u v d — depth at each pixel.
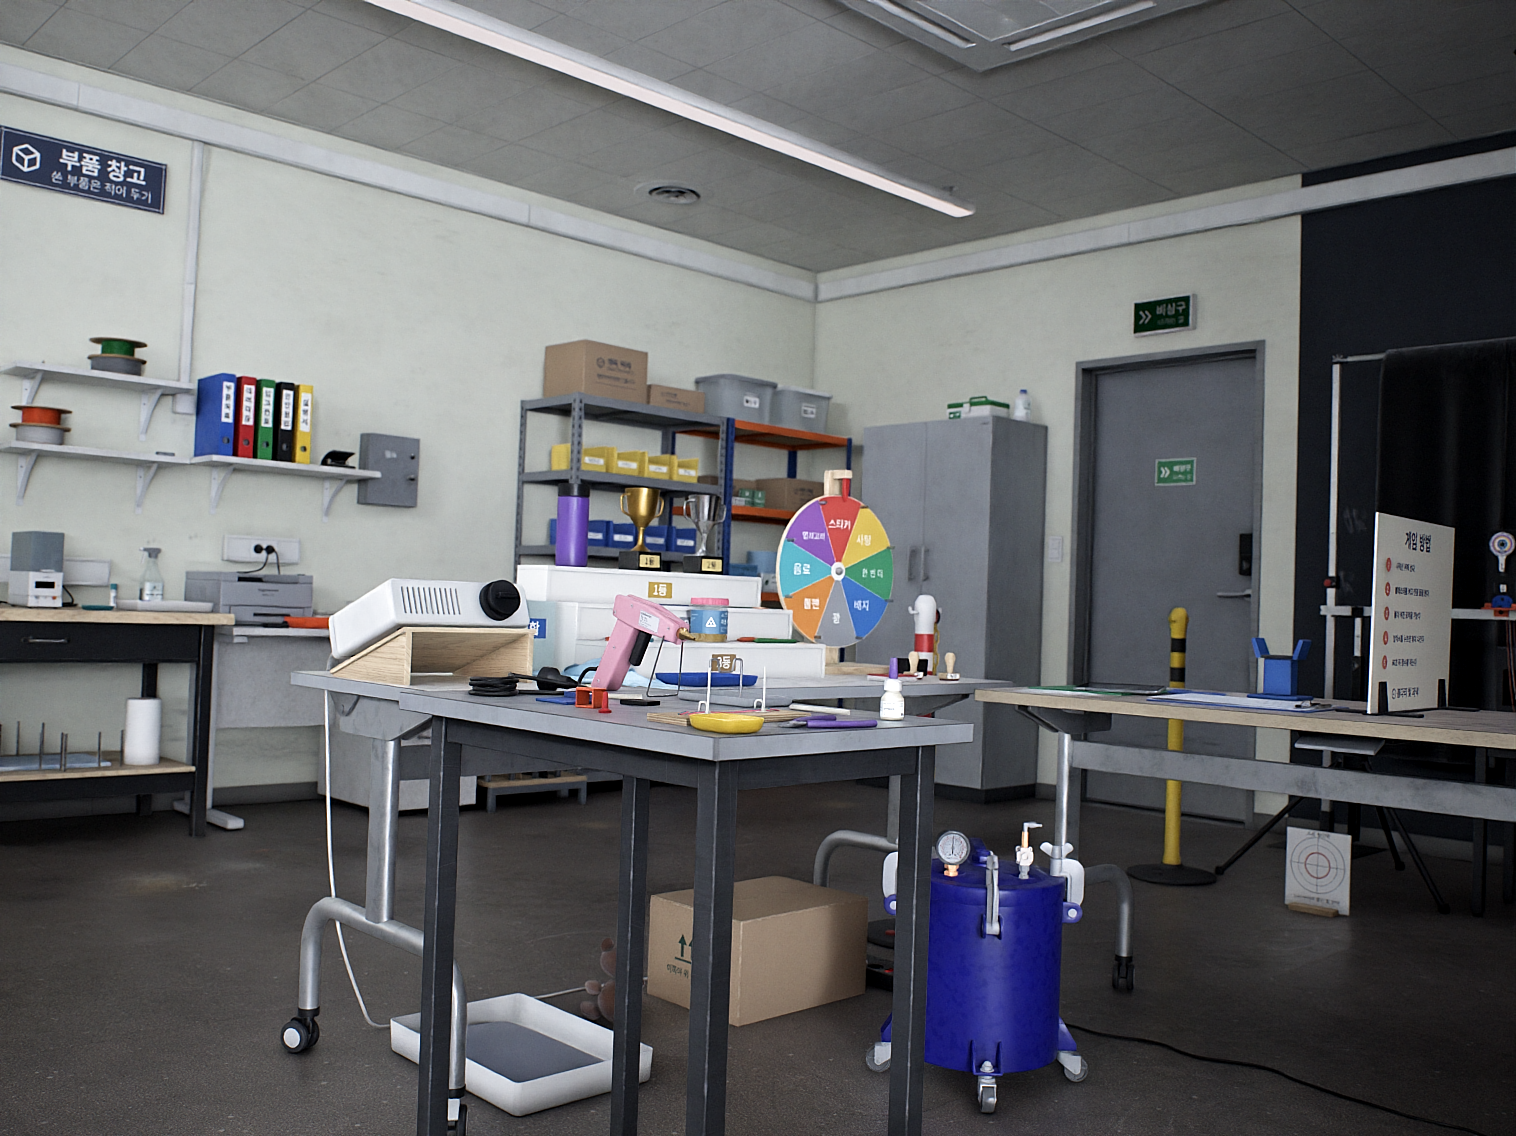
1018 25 4.265
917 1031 1.660
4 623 4.174
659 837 4.980
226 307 5.294
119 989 2.832
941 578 6.349
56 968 2.962
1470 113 4.880
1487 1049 2.749
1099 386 6.429
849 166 5.646
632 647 1.991
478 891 3.947
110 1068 2.364
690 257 6.938
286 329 5.470
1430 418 4.979
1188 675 6.022
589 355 6.070
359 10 4.381
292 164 5.450
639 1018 2.066
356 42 4.642
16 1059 2.382
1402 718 2.317
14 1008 2.668
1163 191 5.960
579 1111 2.270
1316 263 5.566
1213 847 5.171
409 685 2.264
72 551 4.894
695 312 7.028
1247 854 5.036
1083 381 6.377
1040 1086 2.471
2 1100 2.188
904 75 4.778
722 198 6.325
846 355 7.478
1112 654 6.308
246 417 5.093
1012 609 6.291
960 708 6.231
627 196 6.345
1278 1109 2.382
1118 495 6.326
